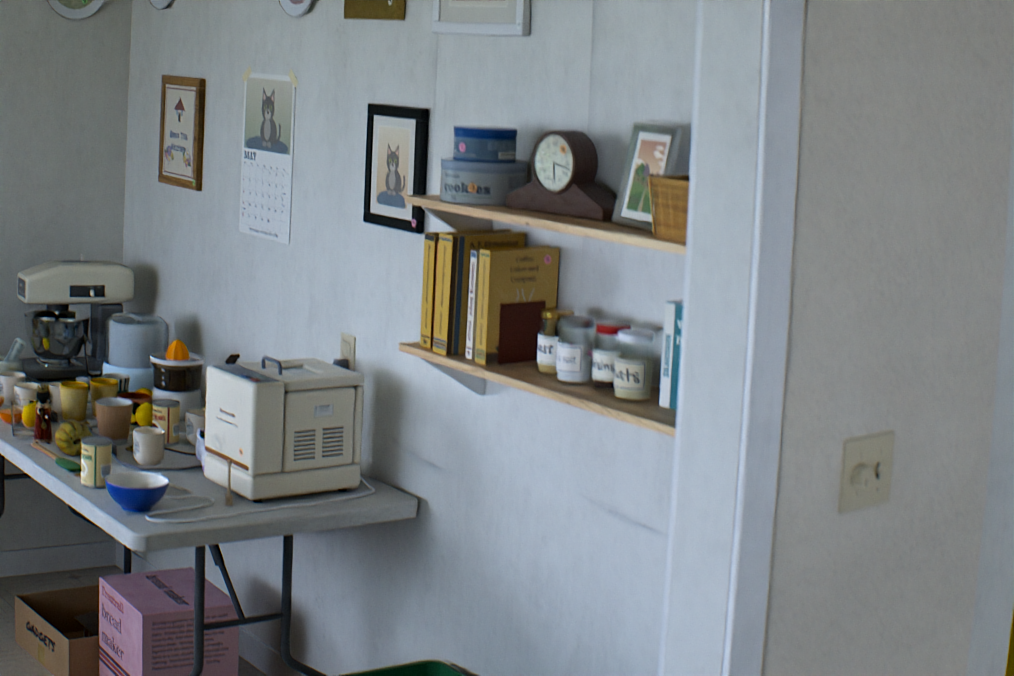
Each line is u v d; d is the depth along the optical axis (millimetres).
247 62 4743
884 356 2375
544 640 3467
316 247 4366
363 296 4158
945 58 2448
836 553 2325
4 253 5198
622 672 3246
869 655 2378
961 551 2501
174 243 5101
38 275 4956
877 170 2358
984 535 2536
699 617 2241
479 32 3758
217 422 3862
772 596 2249
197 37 5027
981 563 2534
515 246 3576
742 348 2212
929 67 2426
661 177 3003
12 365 4727
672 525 2303
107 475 3798
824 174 2292
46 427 4171
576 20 3503
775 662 2257
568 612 3406
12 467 5199
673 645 2280
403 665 3691
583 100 3470
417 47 4007
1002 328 2545
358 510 3749
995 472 2546
